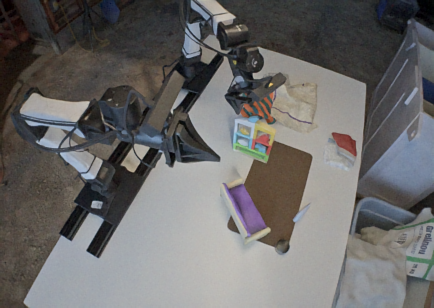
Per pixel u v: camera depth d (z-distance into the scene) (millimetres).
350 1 3388
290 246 837
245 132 915
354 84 1269
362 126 1117
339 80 1278
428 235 959
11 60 2528
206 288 765
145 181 954
